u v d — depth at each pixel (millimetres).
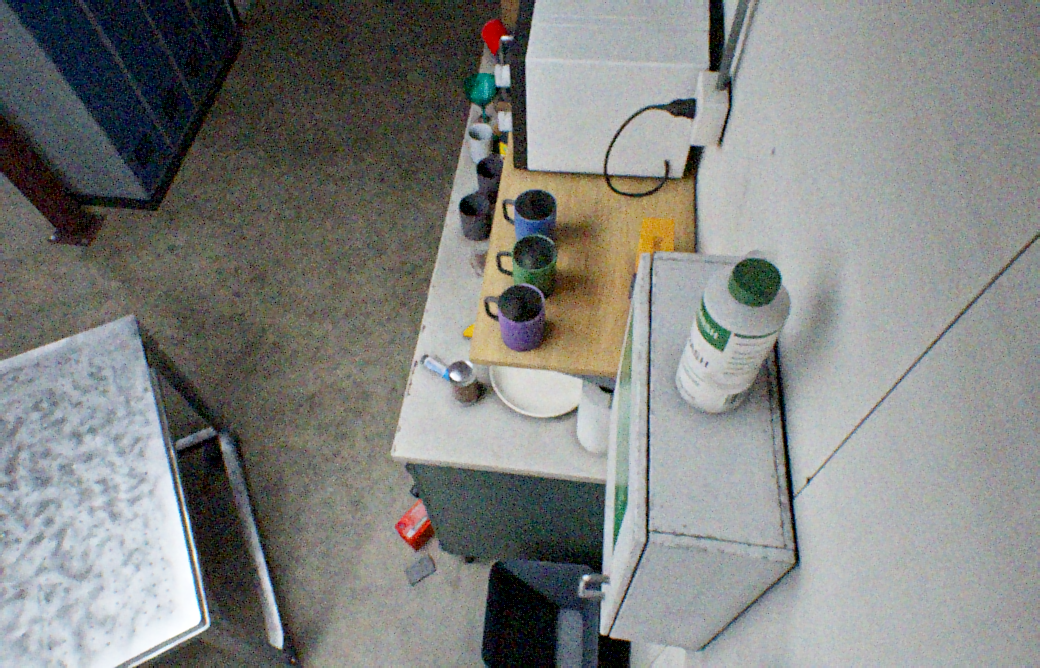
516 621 2248
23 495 1716
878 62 550
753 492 651
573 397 1629
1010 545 343
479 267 1872
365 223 3202
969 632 372
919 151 466
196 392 2312
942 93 446
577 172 1438
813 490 599
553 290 1272
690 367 659
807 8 757
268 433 2645
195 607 1556
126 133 3032
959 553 382
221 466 2581
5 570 1625
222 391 2751
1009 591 344
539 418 1620
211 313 2957
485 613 1845
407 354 2809
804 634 599
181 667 2229
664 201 1385
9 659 1516
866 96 566
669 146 1334
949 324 410
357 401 2702
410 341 2842
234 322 2928
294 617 2288
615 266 1302
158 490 1705
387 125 3553
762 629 718
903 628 435
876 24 564
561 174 1437
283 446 2613
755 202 897
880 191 519
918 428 431
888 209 503
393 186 3322
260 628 2276
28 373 1899
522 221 1255
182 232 3209
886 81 531
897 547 447
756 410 695
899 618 441
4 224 3266
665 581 725
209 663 2230
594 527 1859
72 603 1576
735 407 694
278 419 2675
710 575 683
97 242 3193
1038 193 347
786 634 644
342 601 2307
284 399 2720
